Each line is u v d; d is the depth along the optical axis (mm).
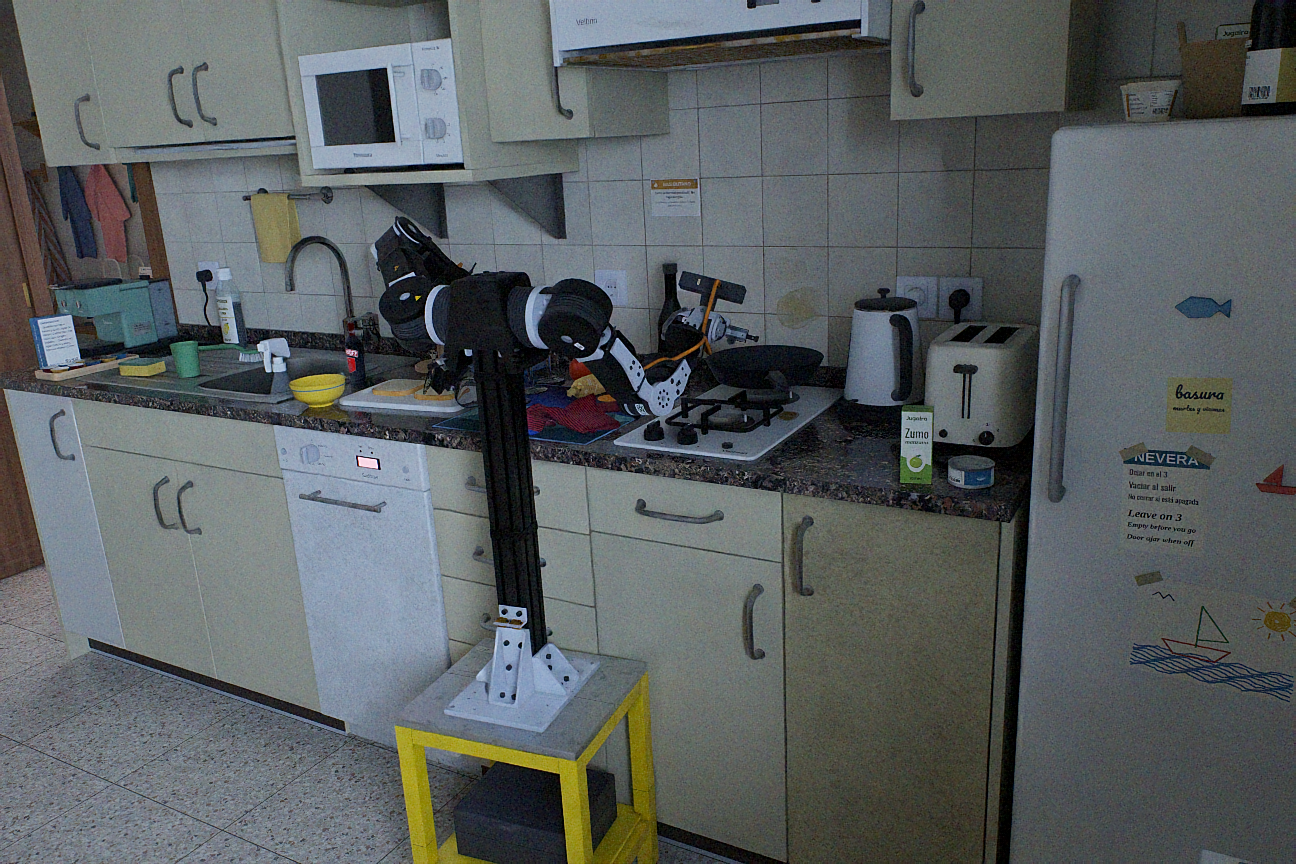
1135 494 1409
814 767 1851
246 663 2656
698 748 1975
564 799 1724
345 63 2191
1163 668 1455
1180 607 1420
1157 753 1494
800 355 2185
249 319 3159
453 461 2090
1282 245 1246
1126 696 1493
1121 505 1422
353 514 2274
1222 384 1318
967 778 1703
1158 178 1292
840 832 1862
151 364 2739
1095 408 1405
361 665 2407
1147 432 1381
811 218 2176
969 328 1859
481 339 1666
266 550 2482
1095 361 1389
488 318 1650
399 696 2369
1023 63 1593
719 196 2267
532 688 1857
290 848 2217
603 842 1958
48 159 2898
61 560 2982
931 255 2072
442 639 2242
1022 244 1980
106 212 6273
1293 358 1273
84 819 2353
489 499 1783
